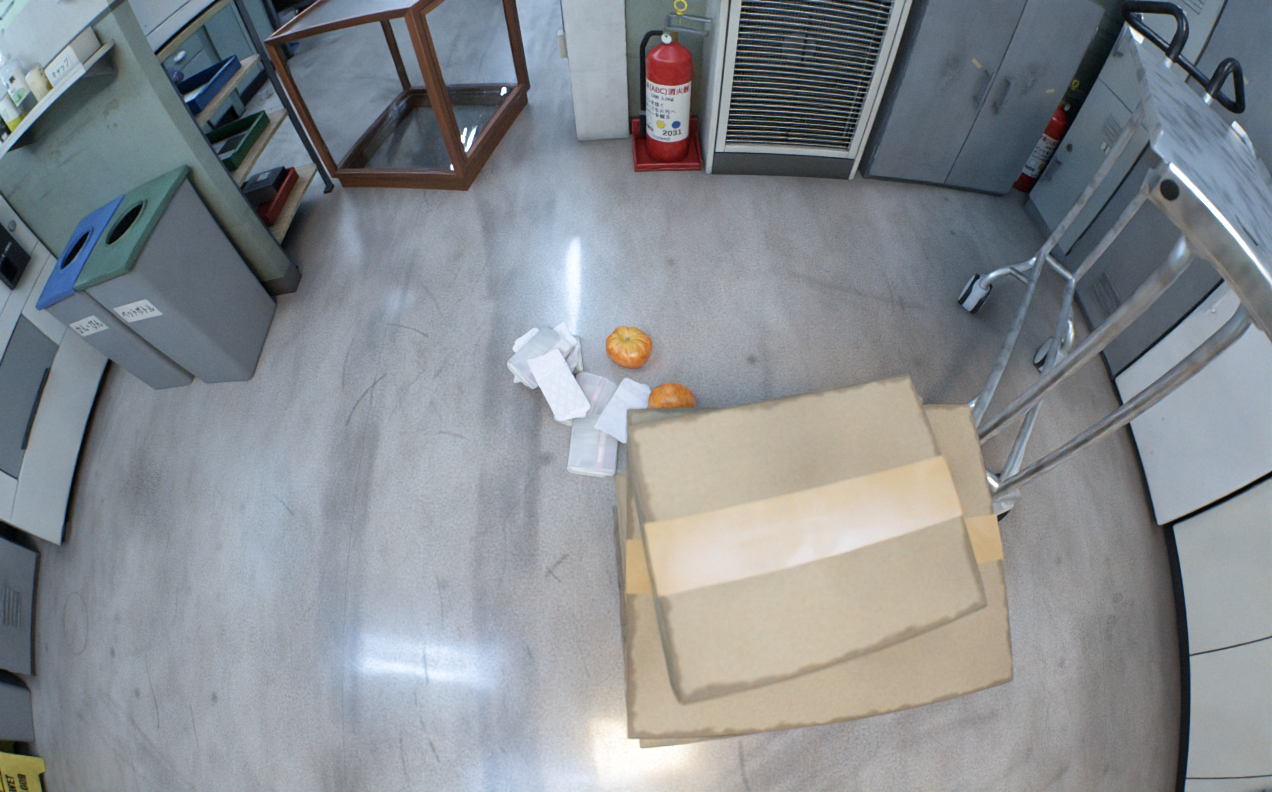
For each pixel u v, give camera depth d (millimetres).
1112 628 847
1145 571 898
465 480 1077
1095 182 780
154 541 981
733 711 393
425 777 792
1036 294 1302
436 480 1077
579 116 1490
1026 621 891
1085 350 473
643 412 521
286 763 769
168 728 751
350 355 1227
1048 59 941
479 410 1151
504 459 1098
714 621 312
